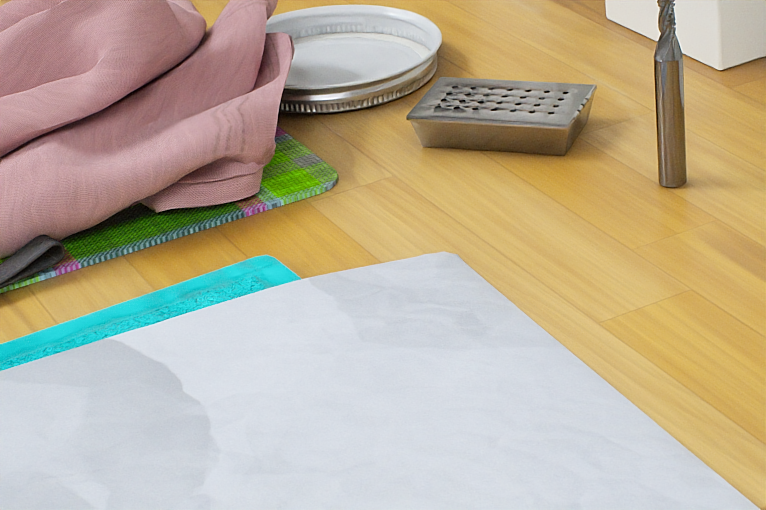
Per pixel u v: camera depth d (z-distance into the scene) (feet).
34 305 1.659
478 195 1.763
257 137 1.773
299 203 1.788
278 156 1.879
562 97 1.853
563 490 1.293
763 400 1.400
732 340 1.482
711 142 1.814
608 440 1.352
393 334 1.512
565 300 1.567
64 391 1.482
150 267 1.701
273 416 1.419
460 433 1.371
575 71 2.008
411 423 1.390
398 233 1.710
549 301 1.569
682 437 1.368
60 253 1.701
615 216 1.695
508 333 1.509
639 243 1.644
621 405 1.403
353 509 1.300
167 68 1.890
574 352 1.491
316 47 2.142
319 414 1.415
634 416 1.387
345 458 1.358
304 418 1.412
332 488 1.325
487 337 1.503
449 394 1.421
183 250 1.725
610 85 1.965
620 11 2.104
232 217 1.767
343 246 1.698
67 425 1.438
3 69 1.819
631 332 1.509
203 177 1.778
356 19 2.158
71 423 1.440
